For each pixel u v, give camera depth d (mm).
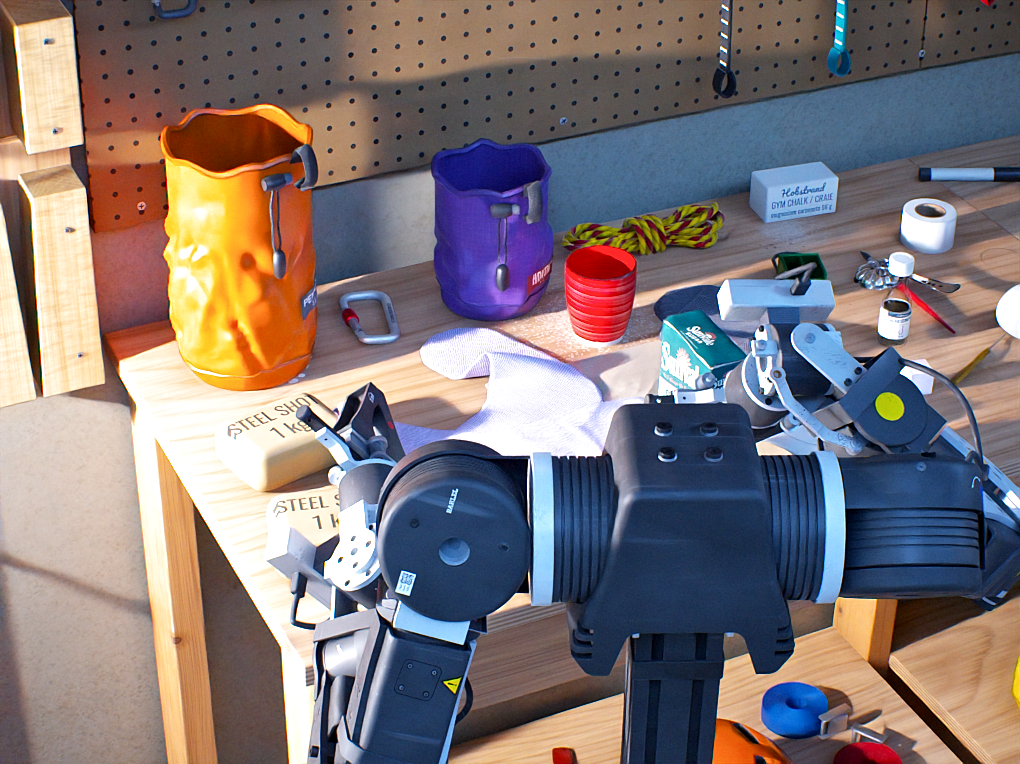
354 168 2188
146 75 2032
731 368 1792
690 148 2397
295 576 1655
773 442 1957
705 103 2344
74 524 2283
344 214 2240
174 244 2015
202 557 2382
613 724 2712
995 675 2794
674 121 2368
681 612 1399
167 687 2379
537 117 2256
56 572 2304
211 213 1957
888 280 2247
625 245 2299
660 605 1395
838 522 1381
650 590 1389
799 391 1641
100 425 2236
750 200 2403
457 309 2185
